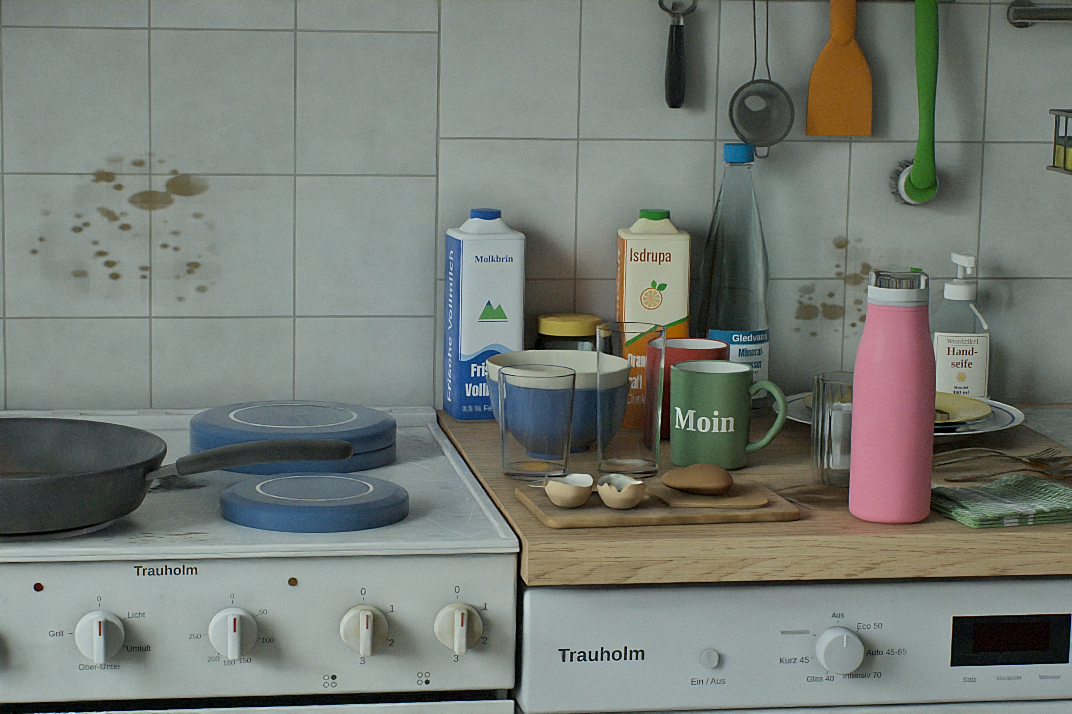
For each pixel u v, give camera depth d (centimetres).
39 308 267.4
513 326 267.6
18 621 213.1
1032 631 227.6
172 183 267.5
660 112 274.7
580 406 249.0
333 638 217.7
